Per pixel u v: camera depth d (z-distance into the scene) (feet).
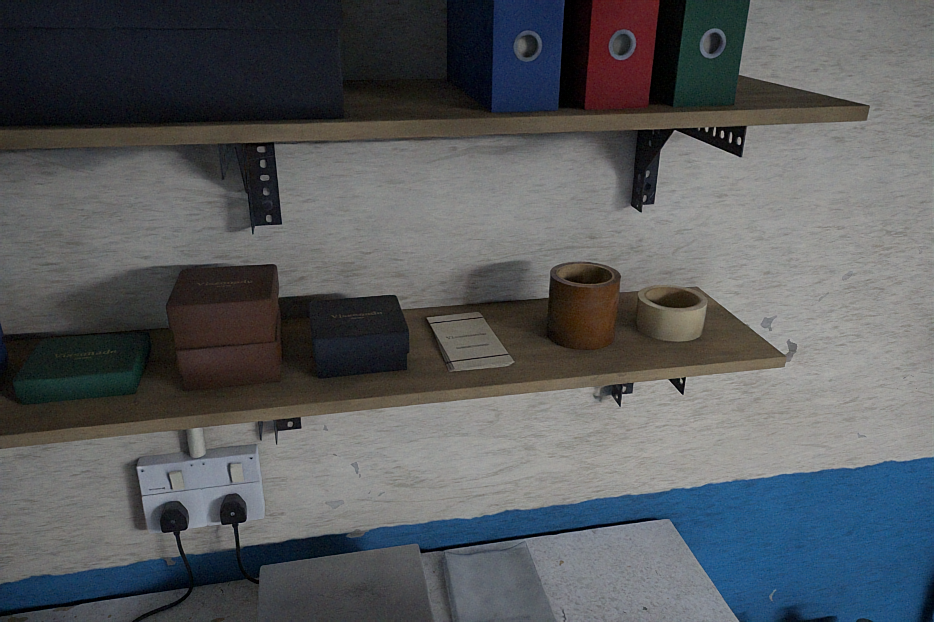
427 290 3.858
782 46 3.728
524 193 3.755
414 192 3.634
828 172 4.073
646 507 4.787
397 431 4.166
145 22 2.251
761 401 4.630
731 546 5.091
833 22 3.734
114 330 3.601
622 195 3.872
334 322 3.266
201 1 2.259
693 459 4.706
